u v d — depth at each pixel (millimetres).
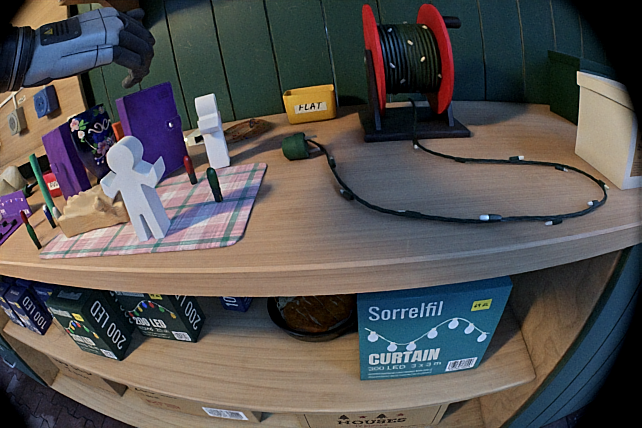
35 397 924
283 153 437
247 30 619
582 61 367
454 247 236
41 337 707
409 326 448
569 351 340
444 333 450
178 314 638
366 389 531
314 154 453
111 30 199
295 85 682
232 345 676
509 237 230
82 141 391
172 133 482
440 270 238
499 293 393
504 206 269
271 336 687
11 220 500
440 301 413
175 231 324
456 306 415
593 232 202
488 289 391
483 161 347
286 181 389
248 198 361
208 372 613
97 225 357
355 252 254
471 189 306
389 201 312
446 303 414
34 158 388
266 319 734
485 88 620
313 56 642
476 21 534
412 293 420
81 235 358
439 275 241
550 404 449
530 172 316
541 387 406
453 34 565
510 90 606
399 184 339
